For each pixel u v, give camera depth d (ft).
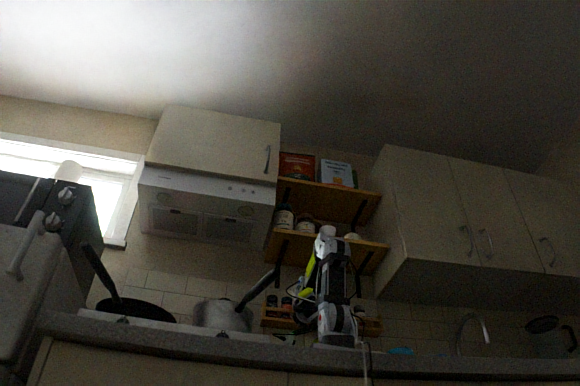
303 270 5.677
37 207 3.582
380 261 5.636
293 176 6.000
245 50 6.133
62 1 5.483
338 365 2.776
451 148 7.473
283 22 5.806
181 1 5.561
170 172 5.002
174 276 5.145
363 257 5.498
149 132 6.795
